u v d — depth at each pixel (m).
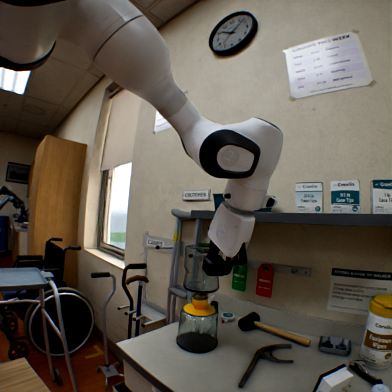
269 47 0.867
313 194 0.614
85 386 1.025
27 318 1.108
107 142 2.108
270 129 0.376
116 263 1.567
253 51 0.925
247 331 0.685
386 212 0.471
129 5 0.227
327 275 0.642
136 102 1.814
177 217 1.039
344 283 0.599
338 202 0.554
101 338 1.641
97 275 1.196
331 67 0.678
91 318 1.514
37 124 3.554
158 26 1.546
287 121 0.795
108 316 1.565
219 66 1.060
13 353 1.084
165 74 0.322
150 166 1.345
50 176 1.919
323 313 0.627
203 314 0.576
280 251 0.765
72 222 2.103
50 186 1.920
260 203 0.440
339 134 0.660
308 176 0.726
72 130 2.819
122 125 1.928
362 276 0.565
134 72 0.269
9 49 0.184
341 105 0.657
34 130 3.860
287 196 0.772
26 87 2.253
